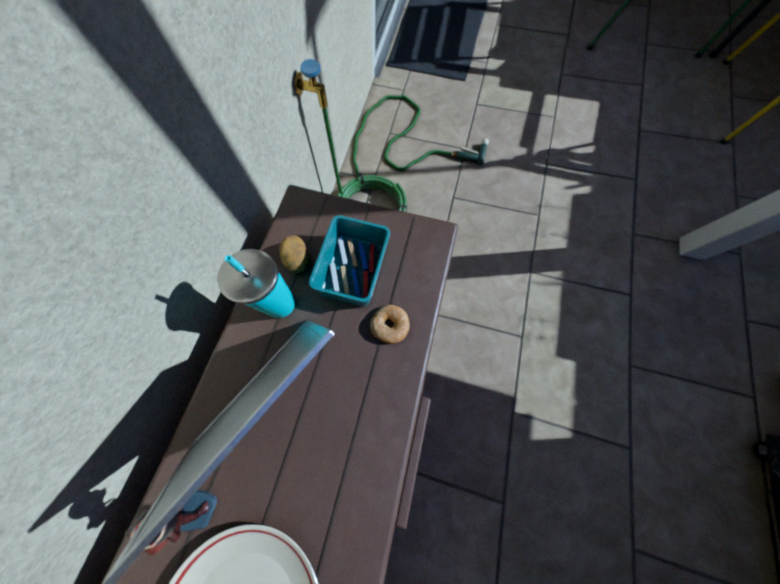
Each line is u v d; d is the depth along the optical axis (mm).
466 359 1169
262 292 489
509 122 1537
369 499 554
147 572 527
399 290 681
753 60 1628
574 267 1288
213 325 766
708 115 1526
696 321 1212
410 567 970
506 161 1464
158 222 532
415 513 1013
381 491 557
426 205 1392
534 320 1216
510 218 1366
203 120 574
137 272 518
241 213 758
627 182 1417
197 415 601
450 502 1022
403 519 560
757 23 1707
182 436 589
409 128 1515
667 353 1174
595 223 1353
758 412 1111
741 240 1147
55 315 419
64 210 398
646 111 1542
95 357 489
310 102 980
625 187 1408
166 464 575
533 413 1107
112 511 620
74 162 395
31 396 420
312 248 716
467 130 1526
